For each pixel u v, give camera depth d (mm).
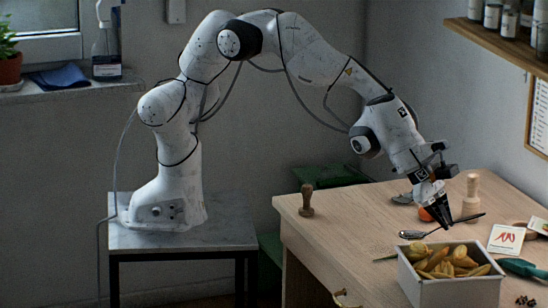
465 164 4227
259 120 4732
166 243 3624
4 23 4211
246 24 3357
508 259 3485
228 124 4695
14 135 4433
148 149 4620
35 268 4625
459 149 4249
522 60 3479
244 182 4797
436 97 4344
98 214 4638
